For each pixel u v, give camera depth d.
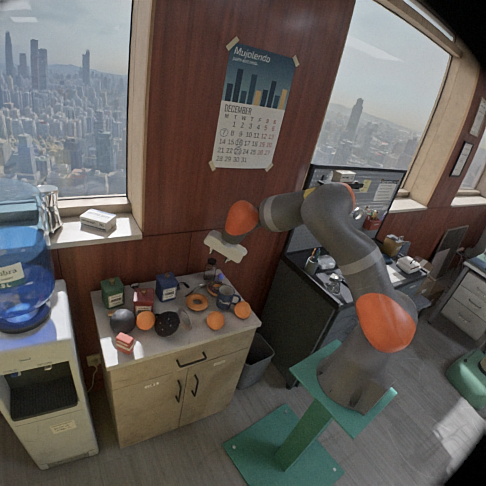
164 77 0.962
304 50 1.125
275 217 0.990
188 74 0.991
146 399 1.222
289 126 1.305
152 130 1.046
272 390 1.897
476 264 2.293
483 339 2.610
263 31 1.013
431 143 2.260
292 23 1.039
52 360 0.900
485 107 2.035
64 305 1.002
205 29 0.928
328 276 1.601
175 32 0.894
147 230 1.271
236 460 1.477
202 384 1.367
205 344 1.187
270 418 1.713
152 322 1.116
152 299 1.149
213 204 1.355
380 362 0.924
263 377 1.975
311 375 1.093
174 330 1.099
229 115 1.145
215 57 0.997
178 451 1.487
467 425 1.752
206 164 1.224
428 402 1.928
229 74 1.052
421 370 2.192
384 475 1.467
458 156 2.204
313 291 1.535
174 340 1.123
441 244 3.016
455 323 2.494
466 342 2.546
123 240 1.218
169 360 1.135
